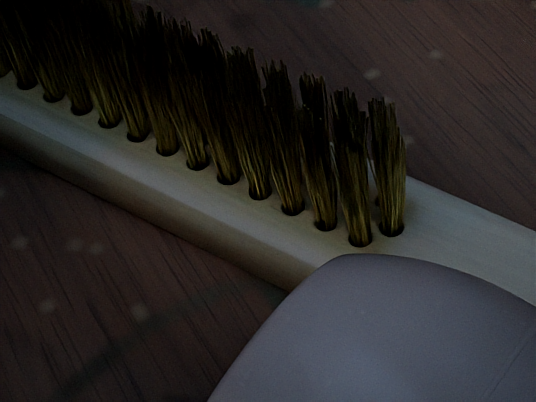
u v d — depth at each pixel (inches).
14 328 7.11
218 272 7.41
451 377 4.61
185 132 7.32
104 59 7.25
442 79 8.71
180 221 7.43
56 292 7.30
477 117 8.42
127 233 7.64
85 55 7.34
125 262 7.47
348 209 6.82
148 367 6.91
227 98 7.28
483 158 8.12
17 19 7.45
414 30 9.11
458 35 9.07
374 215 7.18
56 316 7.17
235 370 4.83
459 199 7.28
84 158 7.59
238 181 7.38
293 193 7.12
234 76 7.01
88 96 7.81
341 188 6.76
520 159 8.12
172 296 7.28
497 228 7.11
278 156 6.93
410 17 9.22
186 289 7.32
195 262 7.47
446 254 6.96
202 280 7.37
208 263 7.46
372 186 7.35
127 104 7.46
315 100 6.97
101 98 7.66
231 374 4.82
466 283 5.18
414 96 8.57
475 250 6.98
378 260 5.28
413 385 4.57
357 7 9.31
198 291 7.30
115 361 6.94
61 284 7.34
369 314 4.84
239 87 7.09
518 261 6.92
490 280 6.82
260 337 4.88
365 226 6.95
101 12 7.51
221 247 7.35
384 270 5.15
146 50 7.12
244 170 7.19
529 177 8.00
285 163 6.94
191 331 7.09
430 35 9.07
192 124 7.21
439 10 9.29
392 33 9.09
